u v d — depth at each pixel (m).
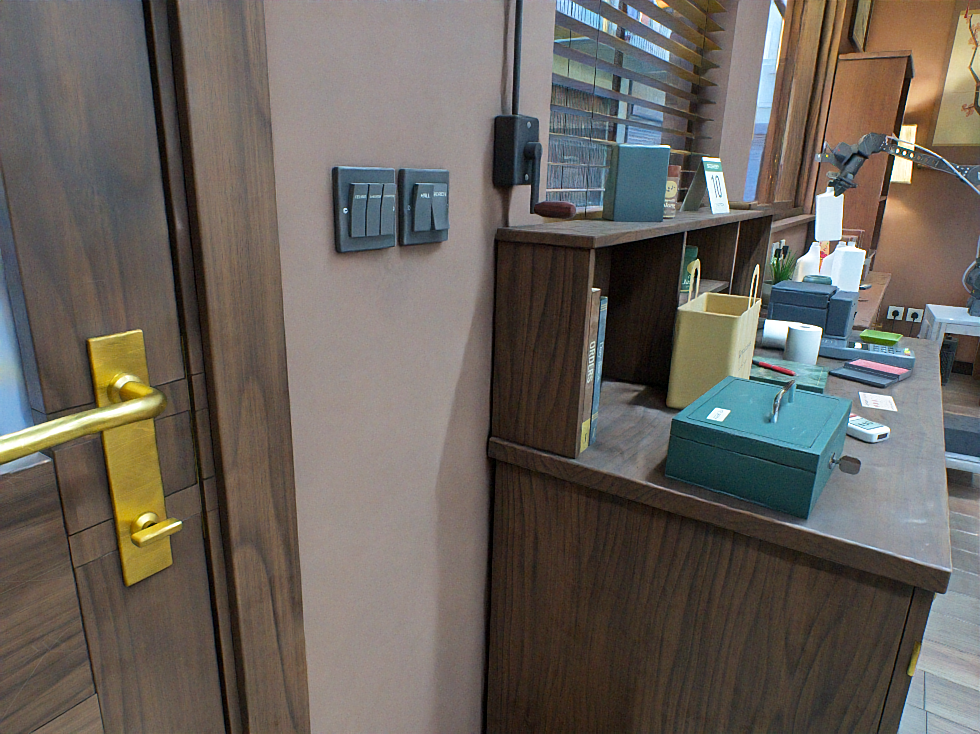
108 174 0.473
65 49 0.436
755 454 0.798
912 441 1.026
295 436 0.671
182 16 0.480
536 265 0.888
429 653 0.978
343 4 0.621
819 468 0.777
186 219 0.527
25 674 0.489
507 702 1.118
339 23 0.621
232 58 0.519
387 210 0.702
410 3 0.695
